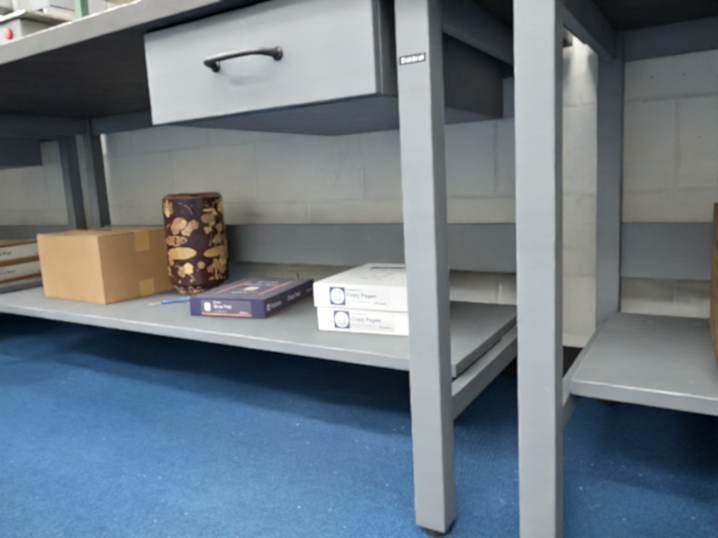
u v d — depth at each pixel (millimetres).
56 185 2477
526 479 767
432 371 816
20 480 1103
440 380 815
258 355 1827
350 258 1616
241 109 906
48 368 1807
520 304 734
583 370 903
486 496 965
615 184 1220
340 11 787
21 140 2140
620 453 1085
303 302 1523
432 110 762
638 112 1277
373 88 779
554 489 749
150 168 2146
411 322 822
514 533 862
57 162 2448
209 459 1147
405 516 920
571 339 1430
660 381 841
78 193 2263
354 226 1593
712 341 973
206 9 890
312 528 901
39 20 1277
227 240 1855
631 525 867
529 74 686
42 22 1293
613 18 1074
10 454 1217
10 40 1274
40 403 1506
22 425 1368
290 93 852
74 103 1746
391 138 1605
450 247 1452
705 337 1039
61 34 1066
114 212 2298
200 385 1579
